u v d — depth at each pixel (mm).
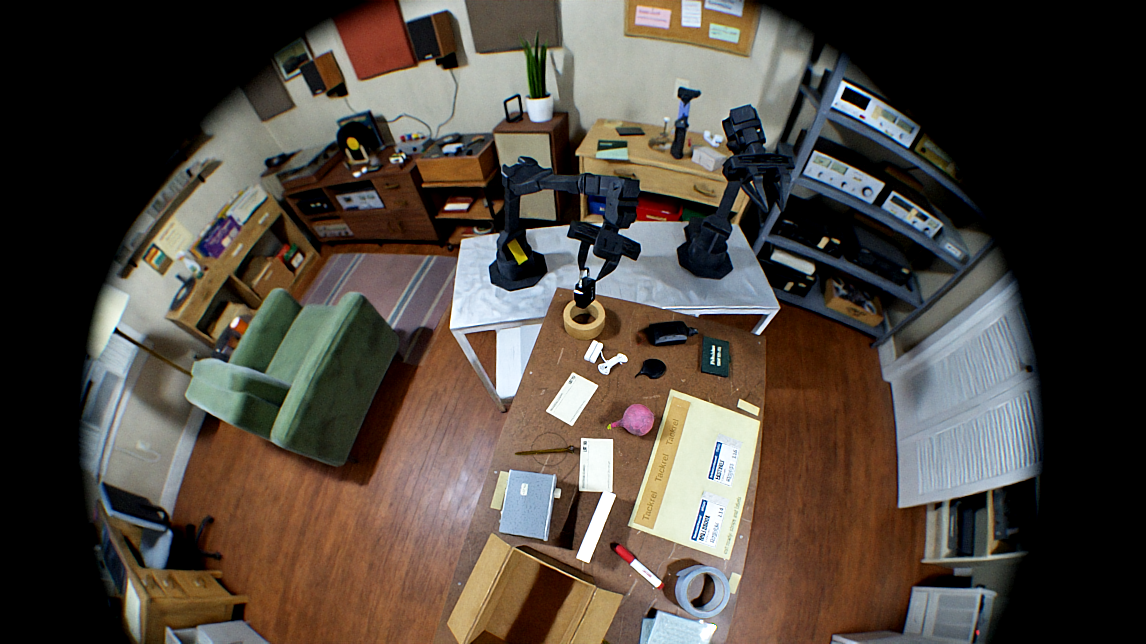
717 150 1235
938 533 1233
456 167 1489
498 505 730
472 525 719
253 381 1028
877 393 1634
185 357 1641
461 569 689
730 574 648
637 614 638
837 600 1301
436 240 2063
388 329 1603
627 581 662
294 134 1580
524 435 778
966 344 997
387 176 1545
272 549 1564
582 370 822
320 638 1397
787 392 1674
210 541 1592
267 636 1393
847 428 1581
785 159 435
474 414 1744
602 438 764
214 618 1200
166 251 1191
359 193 1721
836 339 1769
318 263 2320
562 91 1281
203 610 1129
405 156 1515
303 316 1546
